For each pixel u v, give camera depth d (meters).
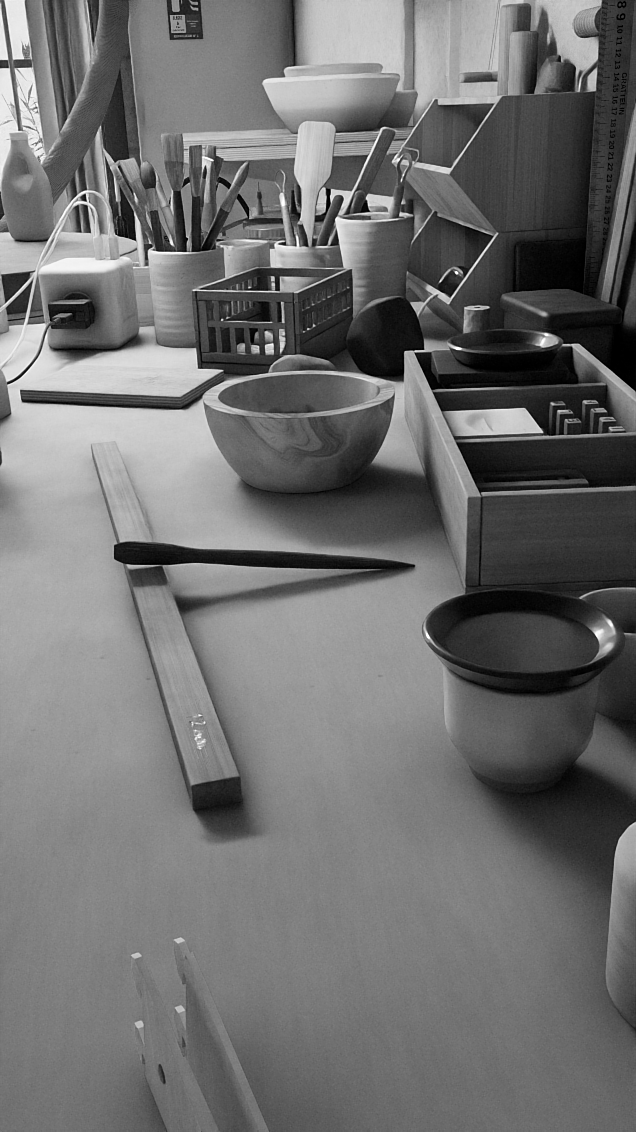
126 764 0.457
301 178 1.381
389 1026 0.323
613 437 0.692
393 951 0.351
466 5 1.576
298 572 0.640
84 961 0.352
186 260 1.222
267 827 0.413
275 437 0.731
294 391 0.844
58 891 0.384
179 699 0.482
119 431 0.940
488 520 0.584
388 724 0.479
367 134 1.561
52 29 3.879
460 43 1.622
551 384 0.835
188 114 3.537
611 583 0.599
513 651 0.414
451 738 0.430
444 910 0.368
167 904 0.376
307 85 1.567
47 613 0.600
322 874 0.387
